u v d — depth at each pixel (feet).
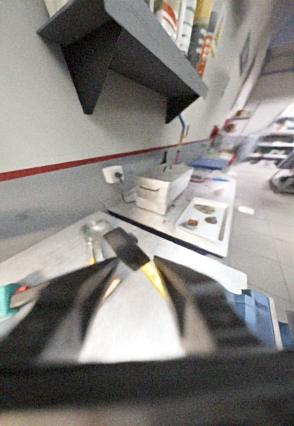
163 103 1.945
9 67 0.690
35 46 0.725
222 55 2.776
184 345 0.181
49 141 1.008
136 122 1.682
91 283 0.198
